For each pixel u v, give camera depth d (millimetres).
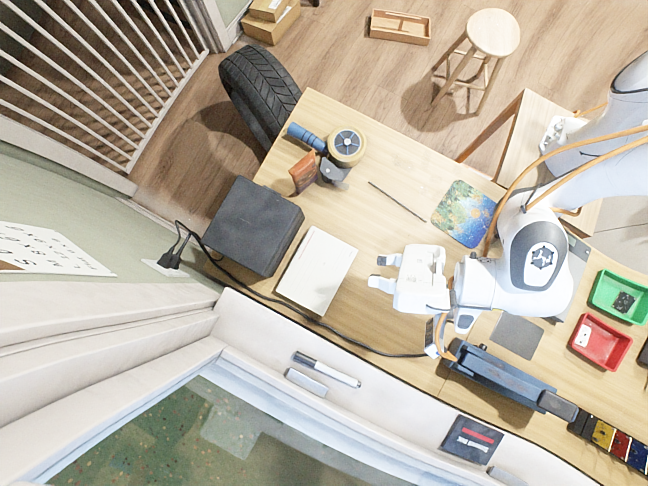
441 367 890
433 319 642
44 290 276
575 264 867
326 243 889
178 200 1848
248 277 912
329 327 893
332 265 884
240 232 776
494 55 1350
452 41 1933
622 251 1387
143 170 1865
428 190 932
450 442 601
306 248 888
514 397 821
